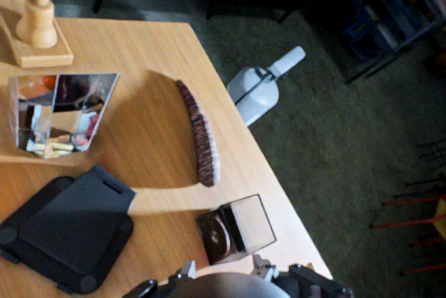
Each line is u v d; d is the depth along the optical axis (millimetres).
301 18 3260
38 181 336
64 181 344
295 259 517
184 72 555
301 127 2301
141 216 389
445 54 5901
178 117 499
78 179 343
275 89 1171
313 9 3208
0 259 289
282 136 2102
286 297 109
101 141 401
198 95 550
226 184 498
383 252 2225
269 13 2839
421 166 3477
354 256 1997
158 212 405
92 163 381
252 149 574
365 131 2972
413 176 3203
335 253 1895
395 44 2905
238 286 99
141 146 434
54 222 310
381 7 3146
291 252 518
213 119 547
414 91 4742
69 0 1519
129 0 1780
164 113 485
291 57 1090
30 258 296
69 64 417
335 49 3466
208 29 2132
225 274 112
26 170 334
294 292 185
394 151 3191
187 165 468
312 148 2265
